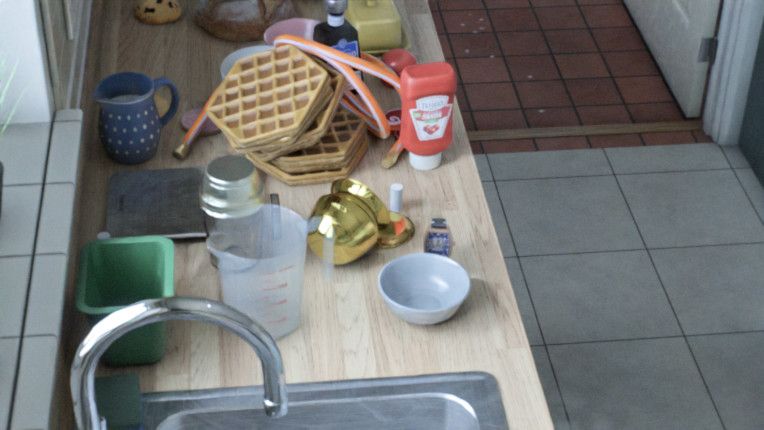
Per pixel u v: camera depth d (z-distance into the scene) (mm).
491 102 4032
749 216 3606
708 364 3144
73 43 2150
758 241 3520
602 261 3440
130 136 2090
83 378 1352
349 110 2177
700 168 3780
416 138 2101
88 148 2168
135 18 2510
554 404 3029
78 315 1848
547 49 4290
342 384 1746
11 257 1672
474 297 1896
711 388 3080
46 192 1781
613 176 3740
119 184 2061
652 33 4250
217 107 2062
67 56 2063
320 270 1936
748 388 3083
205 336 1819
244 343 1810
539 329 3228
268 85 2065
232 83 2092
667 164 3793
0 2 1801
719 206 3639
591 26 4415
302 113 1997
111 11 2530
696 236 3532
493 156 3806
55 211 1749
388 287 1865
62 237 1706
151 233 1966
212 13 2440
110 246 1799
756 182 3732
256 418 1723
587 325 3244
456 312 1869
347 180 1933
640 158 3813
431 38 2475
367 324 1846
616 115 3990
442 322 1852
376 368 1777
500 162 3783
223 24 2432
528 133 3896
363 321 1850
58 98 1953
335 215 1890
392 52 2319
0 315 1586
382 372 1771
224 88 2084
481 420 1702
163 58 2397
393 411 1744
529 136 3883
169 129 2217
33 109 1901
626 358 3154
